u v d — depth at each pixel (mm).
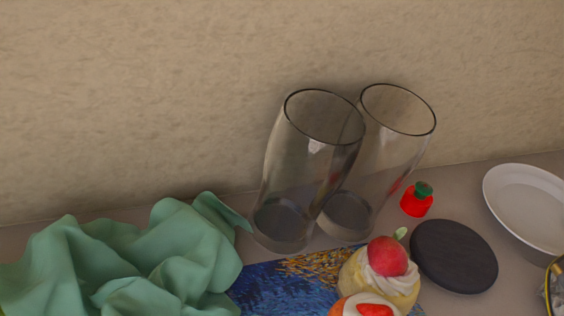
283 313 712
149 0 589
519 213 919
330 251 788
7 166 649
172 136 710
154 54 630
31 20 558
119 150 693
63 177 687
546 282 810
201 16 622
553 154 1046
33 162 659
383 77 780
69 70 605
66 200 710
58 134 648
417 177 923
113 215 744
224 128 732
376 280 709
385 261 711
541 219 922
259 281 732
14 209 690
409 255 819
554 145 1047
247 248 761
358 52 736
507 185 953
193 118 704
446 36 776
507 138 978
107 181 716
